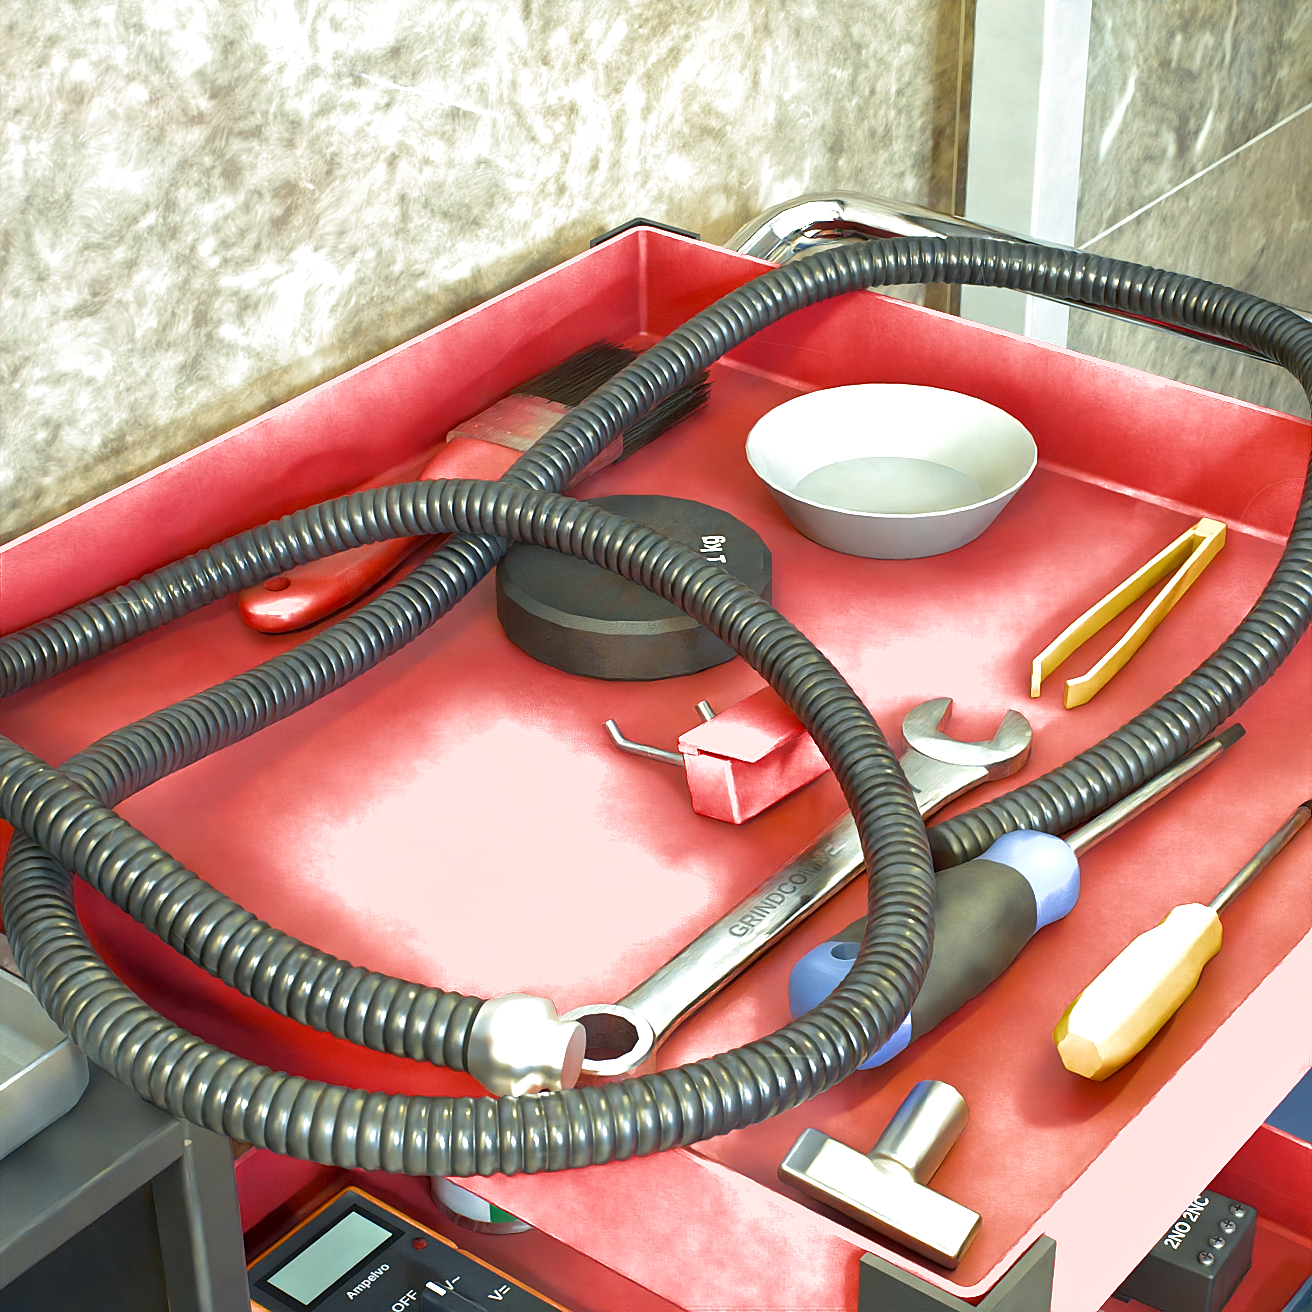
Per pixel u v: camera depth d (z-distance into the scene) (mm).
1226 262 1622
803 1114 693
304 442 946
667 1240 630
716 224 1187
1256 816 802
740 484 980
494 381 1020
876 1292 585
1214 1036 646
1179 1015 725
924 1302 577
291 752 835
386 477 985
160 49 900
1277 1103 695
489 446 973
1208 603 906
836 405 987
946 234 1061
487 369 1015
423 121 1015
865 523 912
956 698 858
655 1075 609
